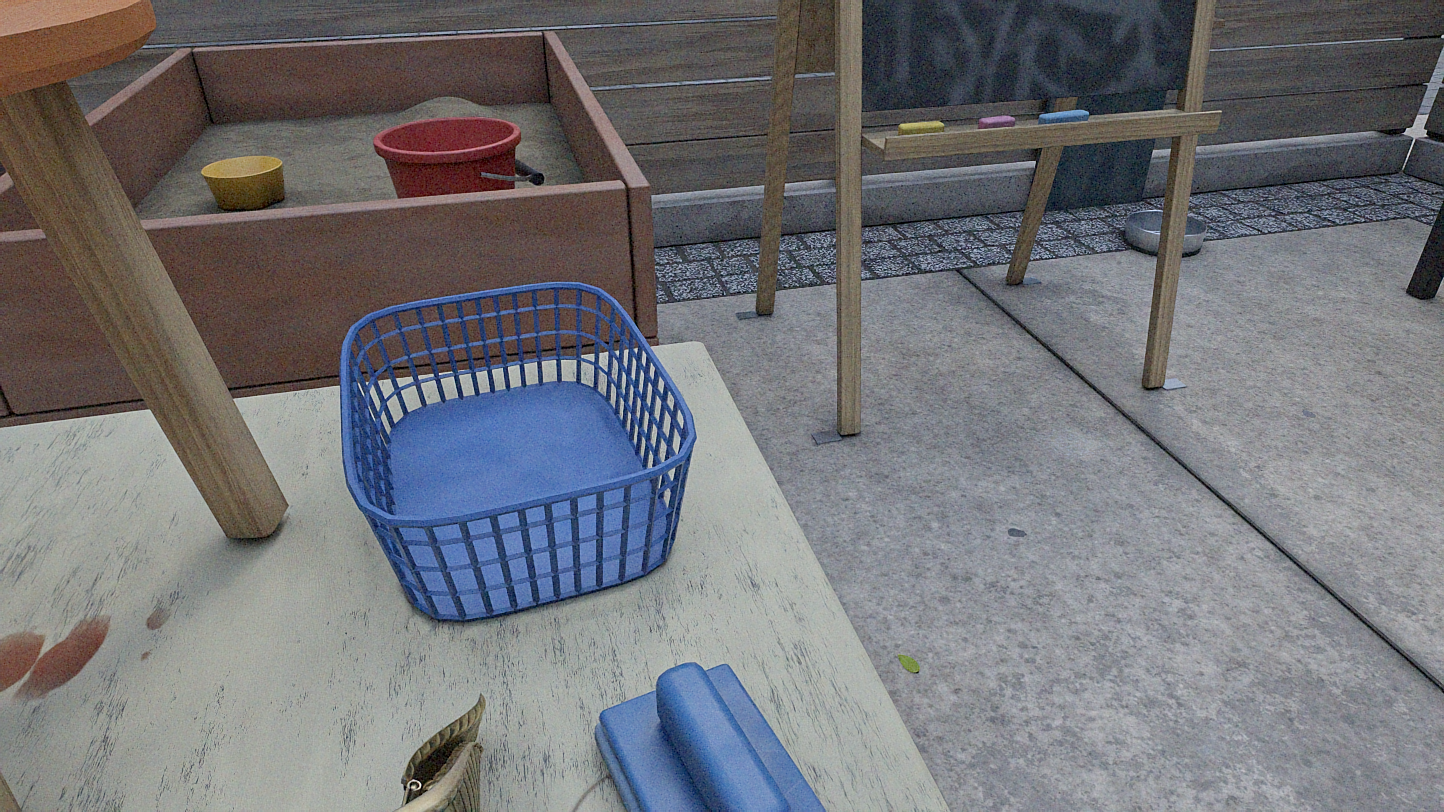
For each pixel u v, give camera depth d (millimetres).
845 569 1213
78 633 435
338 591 459
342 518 510
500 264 839
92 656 422
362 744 380
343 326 830
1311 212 2401
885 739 381
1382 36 2461
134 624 440
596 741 374
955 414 1549
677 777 342
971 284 2022
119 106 1128
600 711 394
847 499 1345
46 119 352
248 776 367
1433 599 1159
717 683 381
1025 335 1802
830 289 1999
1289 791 923
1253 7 2317
